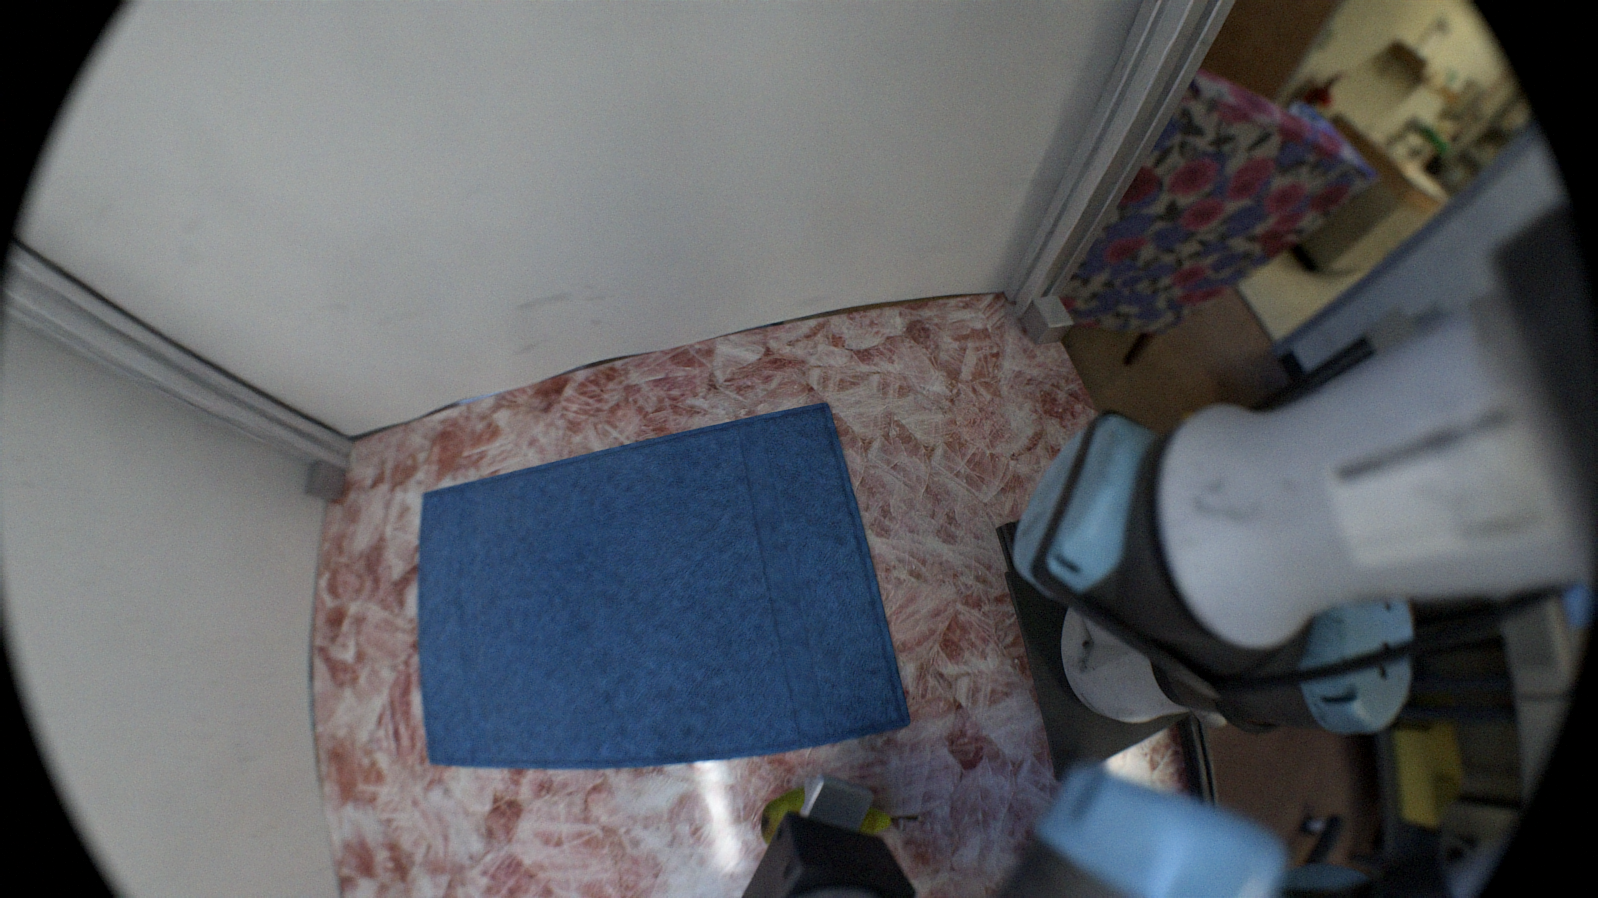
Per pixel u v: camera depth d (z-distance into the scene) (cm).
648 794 27.4
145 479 15.5
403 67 13.0
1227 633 9.3
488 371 38.3
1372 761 68.4
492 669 30.8
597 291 33.4
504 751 28.0
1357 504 5.2
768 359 41.9
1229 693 12.1
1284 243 64.3
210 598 20.4
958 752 28.0
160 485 17.0
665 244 30.8
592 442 39.2
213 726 16.6
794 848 15.3
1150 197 63.7
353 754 26.8
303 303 22.8
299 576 31.8
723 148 24.6
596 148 21.8
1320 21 55.6
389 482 38.5
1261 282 159.6
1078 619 27.2
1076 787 7.7
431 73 14.0
